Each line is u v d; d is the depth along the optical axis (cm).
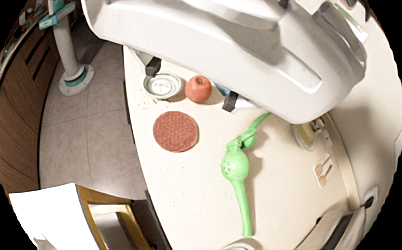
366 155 26.5
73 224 17.3
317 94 7.2
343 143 38.1
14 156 37.3
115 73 148.4
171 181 25.8
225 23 6.4
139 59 12.4
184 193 25.2
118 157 104.7
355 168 31.3
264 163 32.5
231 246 19.3
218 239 21.3
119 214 64.4
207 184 27.1
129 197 91.1
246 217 22.7
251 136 28.9
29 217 9.9
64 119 104.4
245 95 10.5
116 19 7.6
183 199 24.5
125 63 39.0
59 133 96.1
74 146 96.4
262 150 34.3
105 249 19.0
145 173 25.4
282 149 36.1
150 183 24.6
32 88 74.6
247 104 12.9
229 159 25.6
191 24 7.0
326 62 5.1
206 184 27.1
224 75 9.5
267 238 22.3
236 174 24.3
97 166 95.5
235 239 21.7
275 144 36.4
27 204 12.0
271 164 32.8
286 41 5.5
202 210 24.1
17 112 49.6
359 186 27.4
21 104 56.0
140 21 7.4
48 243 8.9
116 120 120.6
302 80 7.3
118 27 8.2
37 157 73.9
